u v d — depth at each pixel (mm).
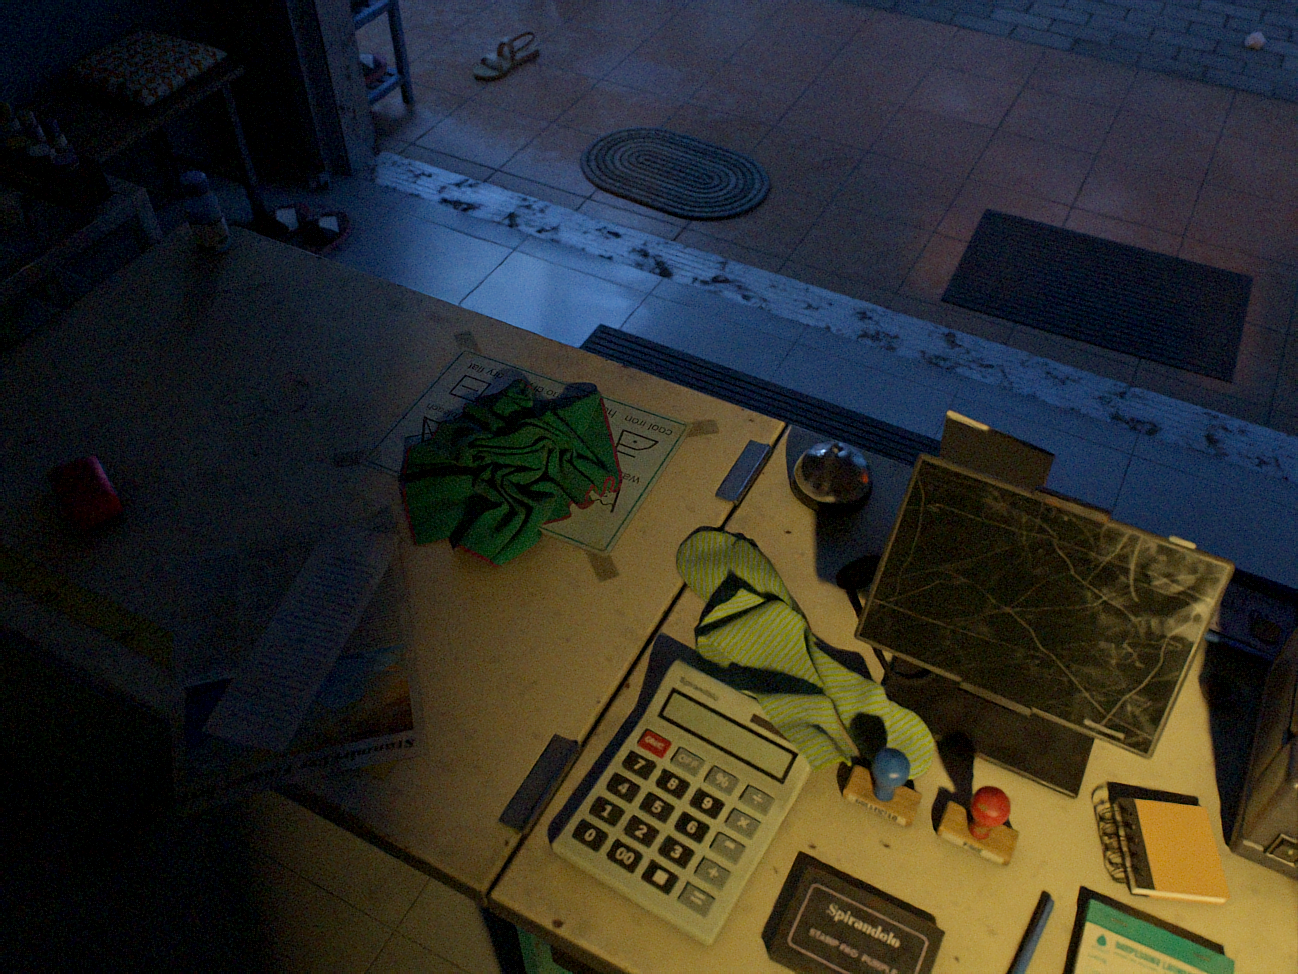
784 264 2956
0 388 1291
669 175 3218
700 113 3476
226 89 2772
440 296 2855
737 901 893
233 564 1119
